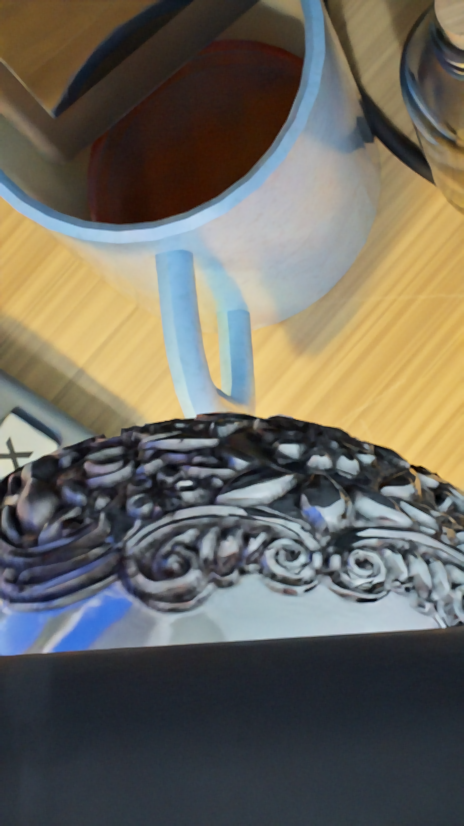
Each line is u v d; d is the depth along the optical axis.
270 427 0.217
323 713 0.087
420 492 0.215
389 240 0.510
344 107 0.449
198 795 0.083
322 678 0.090
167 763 0.085
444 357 0.501
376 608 0.202
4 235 0.533
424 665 0.090
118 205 0.515
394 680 0.089
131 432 0.219
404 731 0.086
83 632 0.200
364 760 0.084
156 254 0.432
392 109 0.516
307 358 0.509
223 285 0.465
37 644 0.201
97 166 0.522
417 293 0.505
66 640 0.200
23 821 0.082
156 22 0.397
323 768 0.084
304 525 0.205
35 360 0.524
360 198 0.487
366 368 0.505
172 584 0.199
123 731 0.086
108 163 0.522
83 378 0.521
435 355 0.502
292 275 0.480
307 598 0.201
